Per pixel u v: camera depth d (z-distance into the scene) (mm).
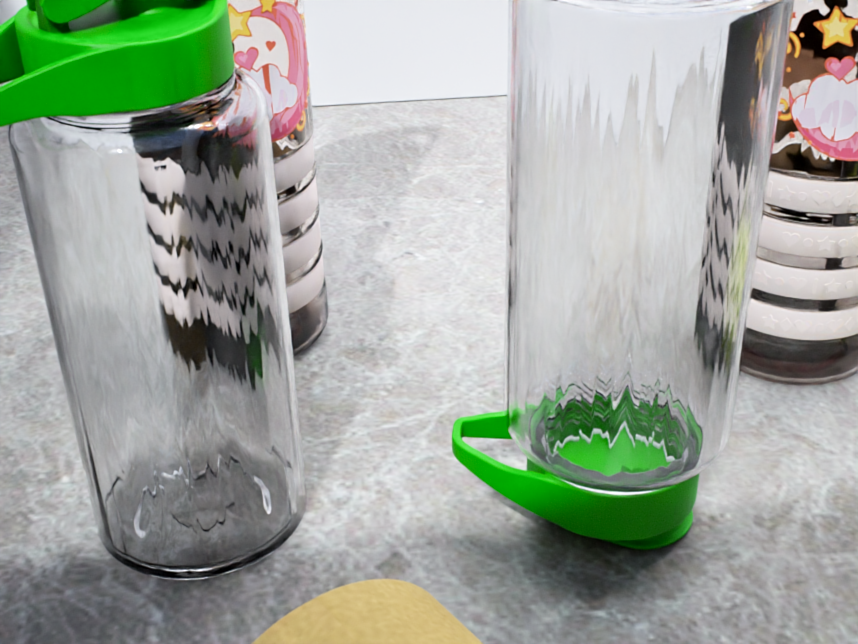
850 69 417
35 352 532
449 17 737
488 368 512
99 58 317
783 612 391
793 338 479
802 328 475
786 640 381
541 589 403
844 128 429
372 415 487
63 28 328
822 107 426
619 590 402
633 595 399
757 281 474
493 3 734
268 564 416
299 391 502
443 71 755
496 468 406
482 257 593
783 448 462
